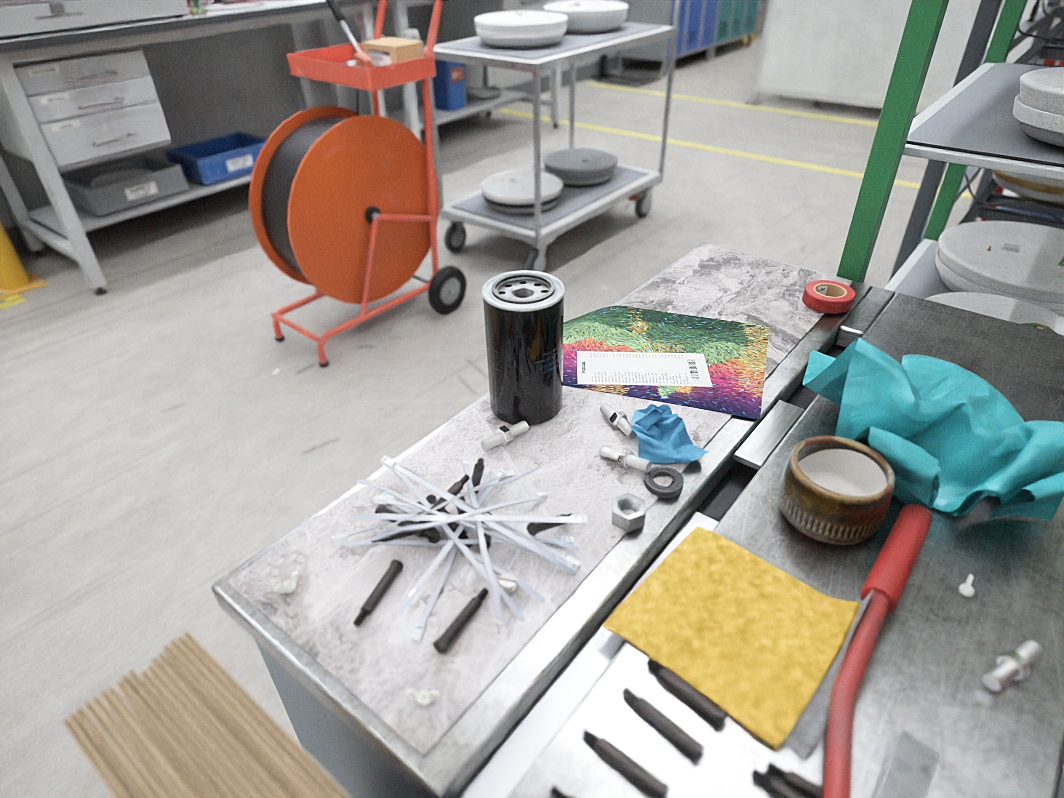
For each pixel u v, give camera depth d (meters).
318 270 2.110
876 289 0.976
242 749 0.367
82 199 2.865
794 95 4.807
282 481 1.790
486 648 0.514
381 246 2.264
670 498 0.643
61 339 2.412
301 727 0.667
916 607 0.539
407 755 0.453
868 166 0.935
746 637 0.514
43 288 2.746
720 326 0.894
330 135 1.966
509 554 0.588
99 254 3.010
